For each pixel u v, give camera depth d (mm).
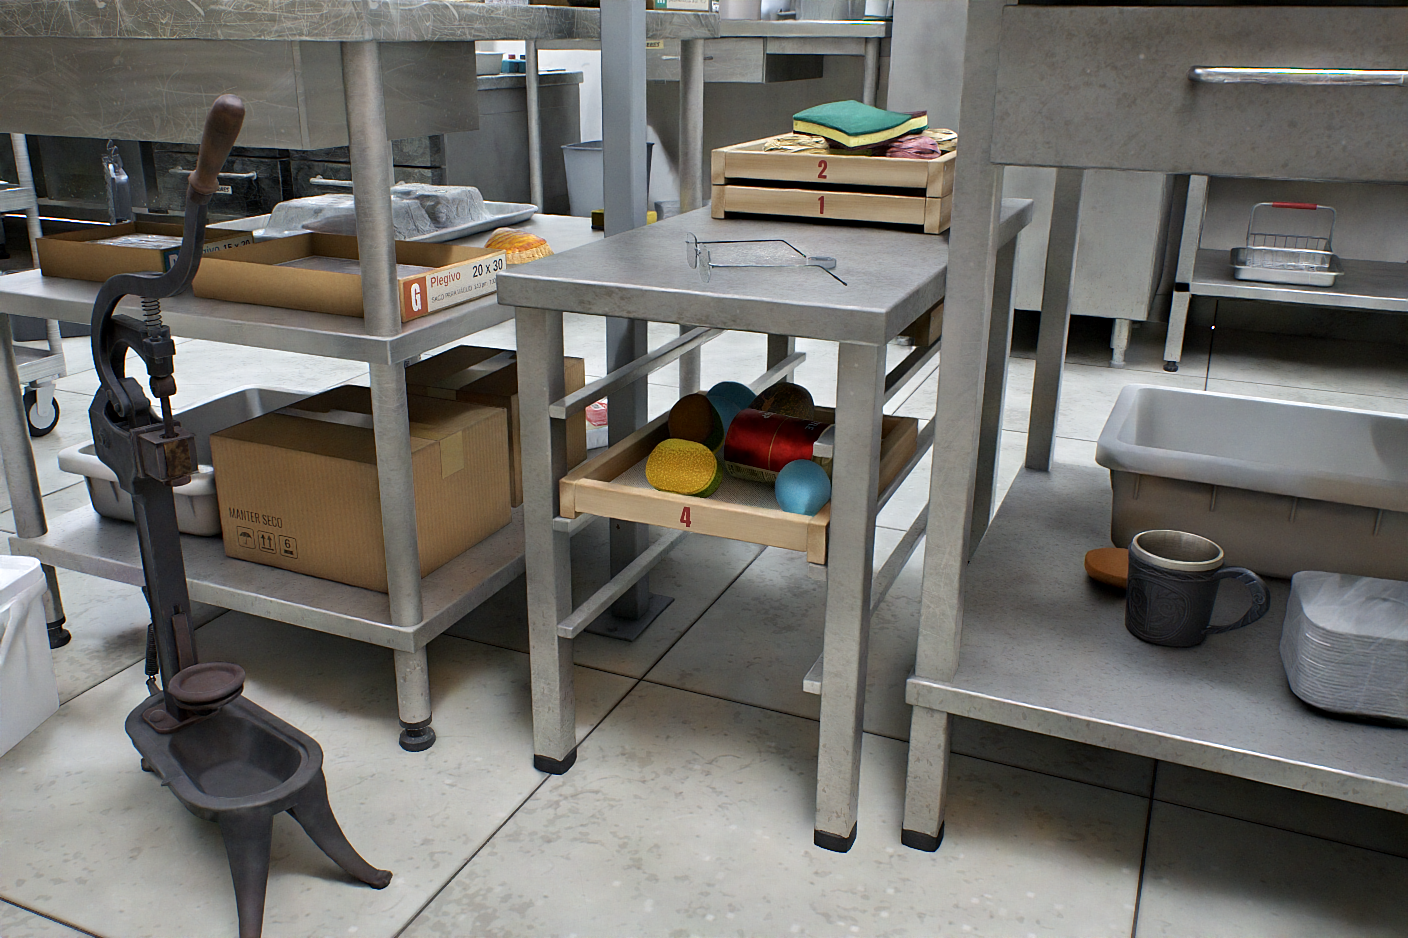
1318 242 3464
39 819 1337
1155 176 2911
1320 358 3298
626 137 1549
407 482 1359
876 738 1505
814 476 1247
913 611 1836
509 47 4297
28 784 1399
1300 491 1386
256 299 1432
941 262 1294
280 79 1259
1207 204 3550
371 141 1225
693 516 1245
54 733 1500
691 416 1434
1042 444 1811
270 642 1727
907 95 3085
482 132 3621
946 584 1191
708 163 4133
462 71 1499
